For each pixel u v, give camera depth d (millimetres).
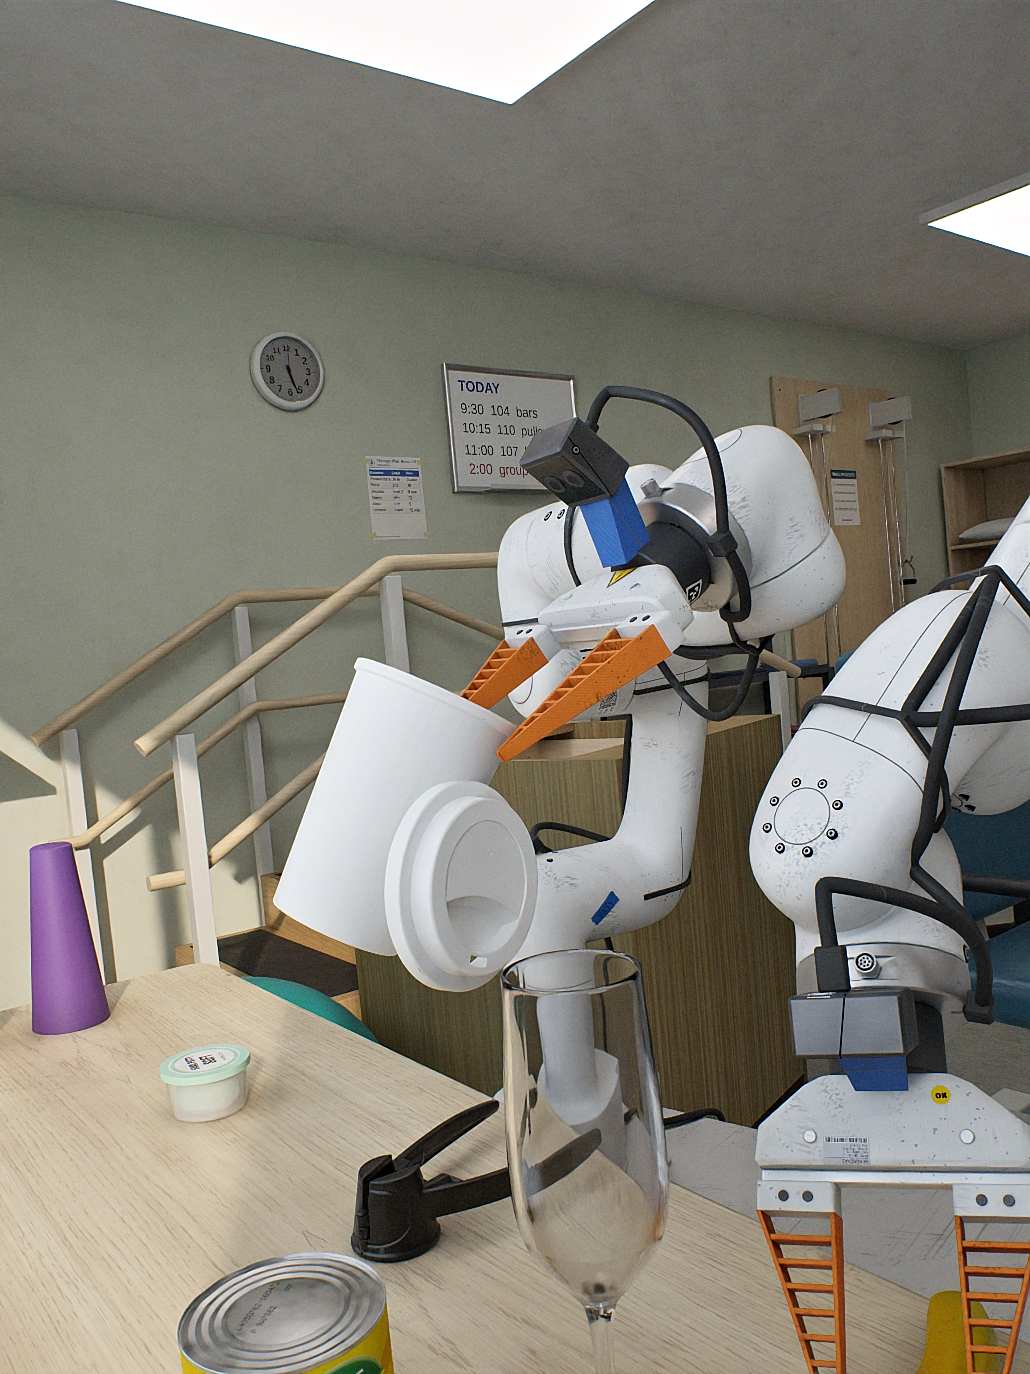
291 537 3460
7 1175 746
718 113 2881
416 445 3747
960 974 476
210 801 3282
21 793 2958
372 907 510
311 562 3500
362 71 2510
